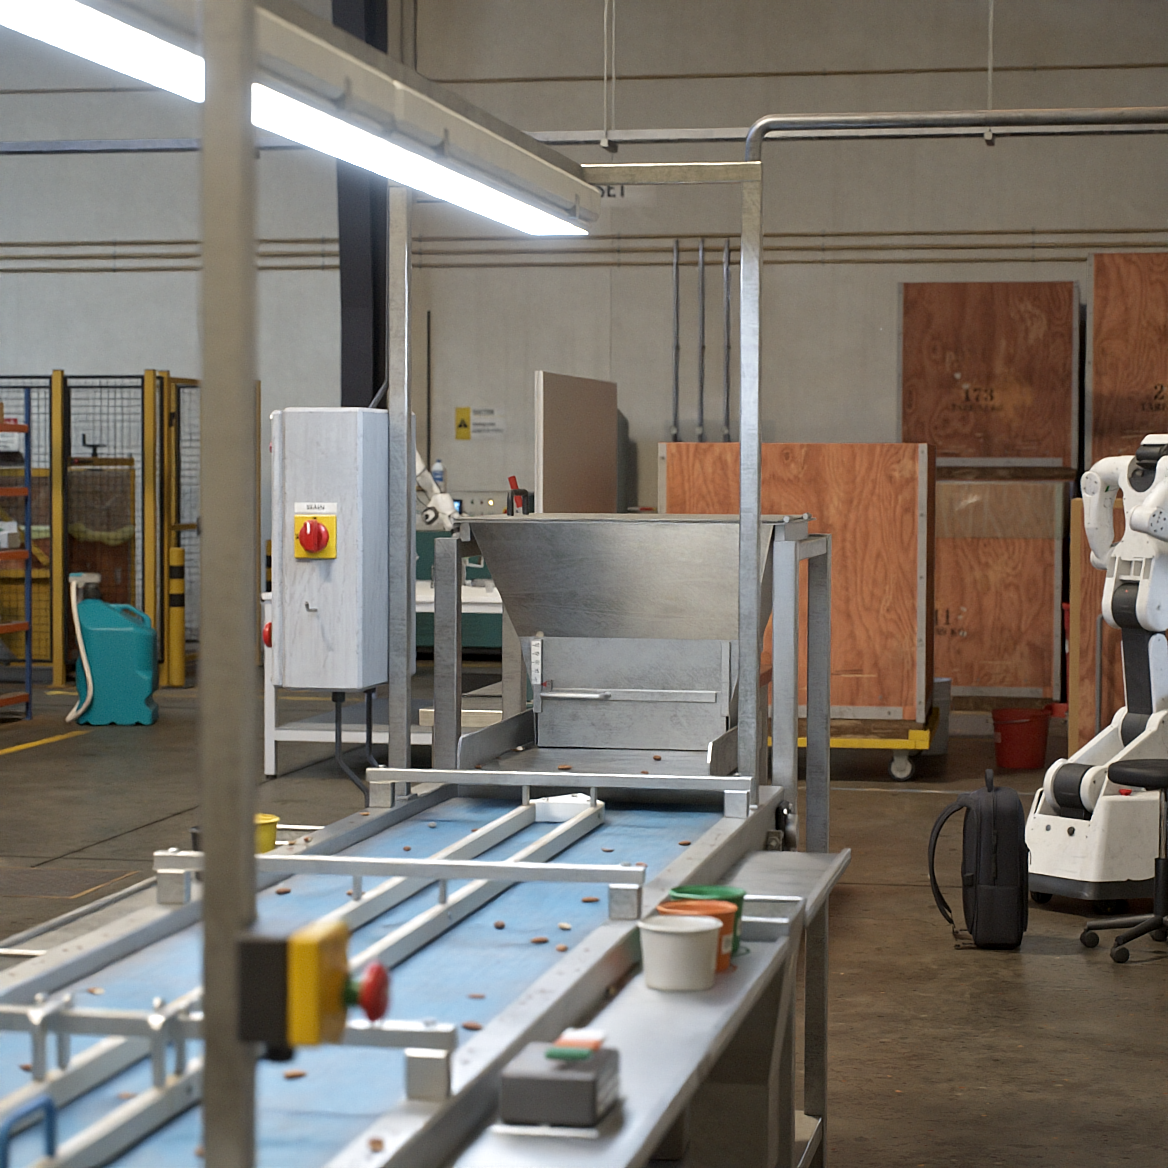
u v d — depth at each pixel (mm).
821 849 5161
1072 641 12565
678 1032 2796
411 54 20930
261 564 21444
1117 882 8903
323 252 21215
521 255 20962
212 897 1766
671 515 5041
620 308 20836
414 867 3273
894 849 10467
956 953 8229
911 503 12600
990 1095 6367
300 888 3619
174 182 21454
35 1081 2335
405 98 3069
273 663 4255
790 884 3792
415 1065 2304
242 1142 1769
